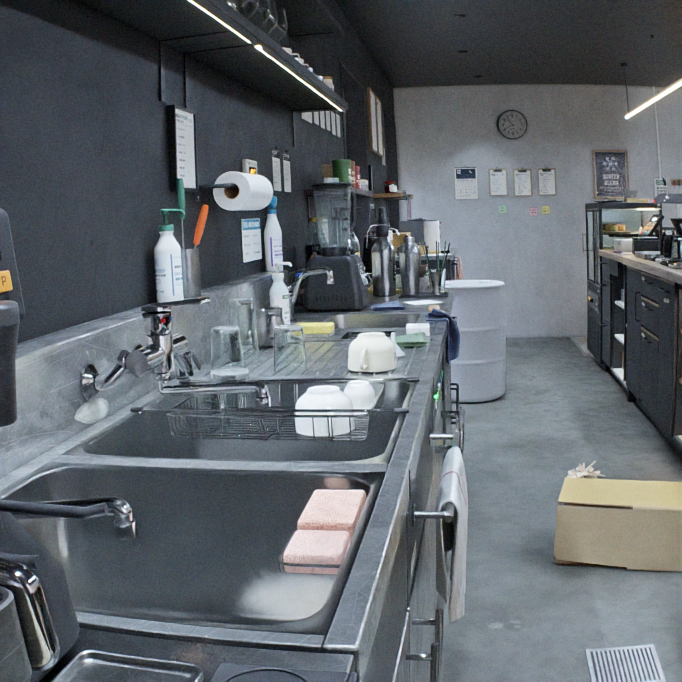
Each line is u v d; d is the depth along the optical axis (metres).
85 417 1.219
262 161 2.564
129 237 1.554
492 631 2.099
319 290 2.639
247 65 2.048
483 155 7.035
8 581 0.273
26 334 1.169
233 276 2.248
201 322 1.776
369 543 0.742
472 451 3.833
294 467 0.991
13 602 0.264
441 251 5.376
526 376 5.524
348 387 1.424
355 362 1.595
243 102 2.343
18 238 1.142
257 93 2.500
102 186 1.428
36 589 0.276
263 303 2.303
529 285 7.162
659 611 2.082
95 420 1.256
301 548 0.773
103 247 1.438
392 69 6.134
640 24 4.309
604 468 3.428
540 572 2.449
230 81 2.210
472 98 6.960
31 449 1.054
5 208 1.102
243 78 2.240
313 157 3.394
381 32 4.812
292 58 2.072
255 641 0.564
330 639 0.563
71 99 1.290
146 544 1.019
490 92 6.920
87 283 1.375
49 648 0.278
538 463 3.577
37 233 1.199
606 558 2.406
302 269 3.081
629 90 6.669
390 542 0.759
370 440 1.537
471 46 5.255
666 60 5.348
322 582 0.980
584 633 2.025
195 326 1.737
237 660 0.536
